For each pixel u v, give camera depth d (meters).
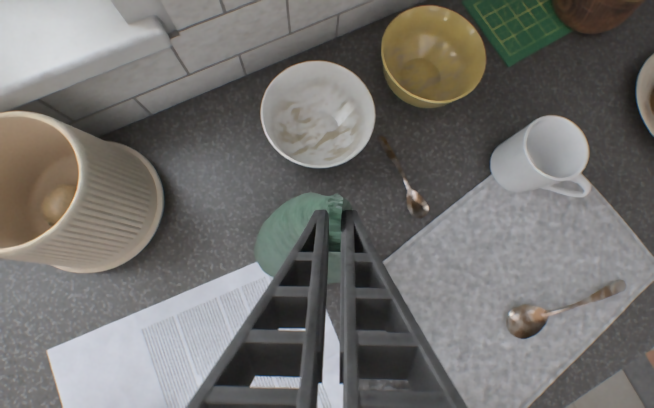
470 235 0.478
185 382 0.422
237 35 0.416
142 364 0.422
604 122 0.531
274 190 0.473
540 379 0.451
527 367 0.452
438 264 0.468
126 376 0.418
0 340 0.415
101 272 0.437
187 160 0.471
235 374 0.075
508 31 0.544
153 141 0.472
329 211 0.108
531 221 0.489
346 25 0.505
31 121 0.328
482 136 0.511
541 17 0.553
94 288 0.433
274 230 0.225
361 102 0.458
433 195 0.489
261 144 0.483
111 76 0.381
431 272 0.465
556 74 0.540
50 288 0.429
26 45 0.328
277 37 0.455
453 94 0.493
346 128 0.484
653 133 0.510
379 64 0.519
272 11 0.408
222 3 0.363
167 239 0.451
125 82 0.399
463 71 0.497
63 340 0.420
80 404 0.409
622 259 0.489
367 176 0.487
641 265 0.490
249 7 0.385
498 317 0.461
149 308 0.434
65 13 0.337
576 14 0.523
